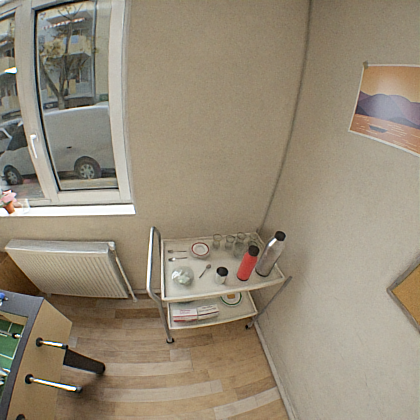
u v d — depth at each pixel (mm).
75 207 903
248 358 950
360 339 362
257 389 740
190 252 926
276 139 828
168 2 395
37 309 411
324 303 582
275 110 737
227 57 569
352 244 485
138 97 604
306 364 586
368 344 324
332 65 458
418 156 238
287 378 689
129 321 1134
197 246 940
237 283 766
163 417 563
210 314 968
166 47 509
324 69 504
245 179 934
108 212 900
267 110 732
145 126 680
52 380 323
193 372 855
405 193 290
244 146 822
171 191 887
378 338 297
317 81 562
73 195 870
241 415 590
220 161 846
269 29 503
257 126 773
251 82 646
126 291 1167
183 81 604
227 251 955
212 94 655
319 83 555
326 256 610
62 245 857
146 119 664
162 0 385
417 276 227
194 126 724
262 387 749
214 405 656
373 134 375
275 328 924
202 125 728
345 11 288
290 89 682
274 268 854
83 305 1154
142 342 1004
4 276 752
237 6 434
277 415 559
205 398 697
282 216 945
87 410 483
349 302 457
